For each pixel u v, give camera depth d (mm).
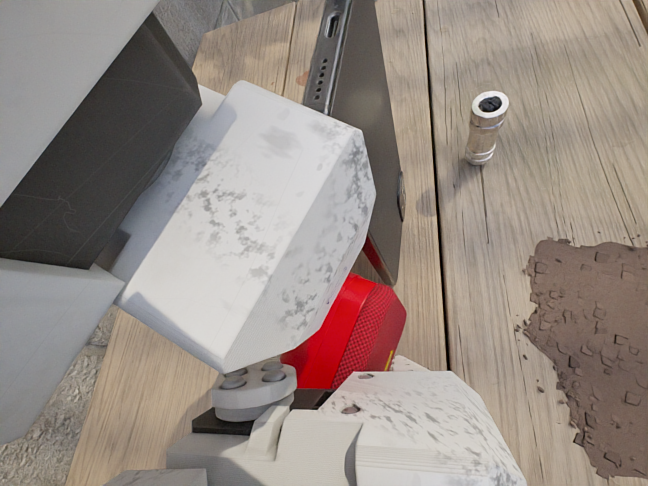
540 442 152
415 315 193
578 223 181
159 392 237
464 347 178
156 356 250
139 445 227
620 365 150
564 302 168
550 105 212
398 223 194
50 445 255
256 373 79
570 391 154
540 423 155
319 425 55
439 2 285
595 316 160
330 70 69
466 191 211
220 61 376
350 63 78
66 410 267
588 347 157
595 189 184
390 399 62
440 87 250
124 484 51
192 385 229
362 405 61
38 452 247
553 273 175
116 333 274
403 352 188
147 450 223
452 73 251
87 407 283
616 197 179
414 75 264
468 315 183
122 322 276
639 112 191
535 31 238
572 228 181
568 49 223
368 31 95
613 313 158
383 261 146
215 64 377
